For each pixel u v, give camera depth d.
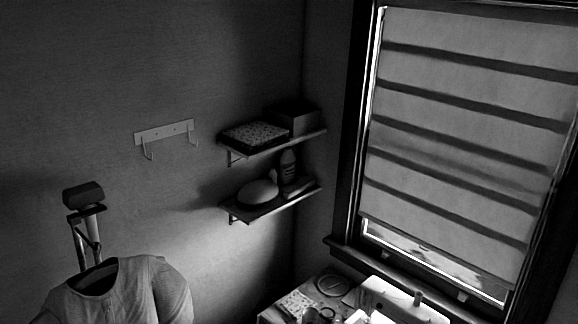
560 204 1.430
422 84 1.697
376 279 1.821
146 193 1.695
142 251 1.776
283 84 2.050
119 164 1.568
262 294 2.515
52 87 1.317
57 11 1.257
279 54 1.965
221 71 1.760
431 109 1.699
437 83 1.652
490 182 1.613
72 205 1.359
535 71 1.400
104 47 1.389
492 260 1.695
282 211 2.384
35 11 1.217
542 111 1.420
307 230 2.438
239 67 1.821
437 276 1.928
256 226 2.262
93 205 1.417
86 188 1.393
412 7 1.595
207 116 1.785
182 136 1.728
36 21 1.227
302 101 2.172
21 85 1.254
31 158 1.341
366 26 1.762
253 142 1.750
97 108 1.439
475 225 1.704
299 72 2.103
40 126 1.329
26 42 1.227
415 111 1.752
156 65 1.542
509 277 1.665
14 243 1.391
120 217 1.645
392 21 1.712
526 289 1.598
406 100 1.767
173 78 1.610
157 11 1.477
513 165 1.534
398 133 1.839
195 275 2.052
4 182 1.308
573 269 1.477
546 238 1.494
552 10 1.294
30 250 1.436
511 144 1.520
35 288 1.494
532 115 1.444
